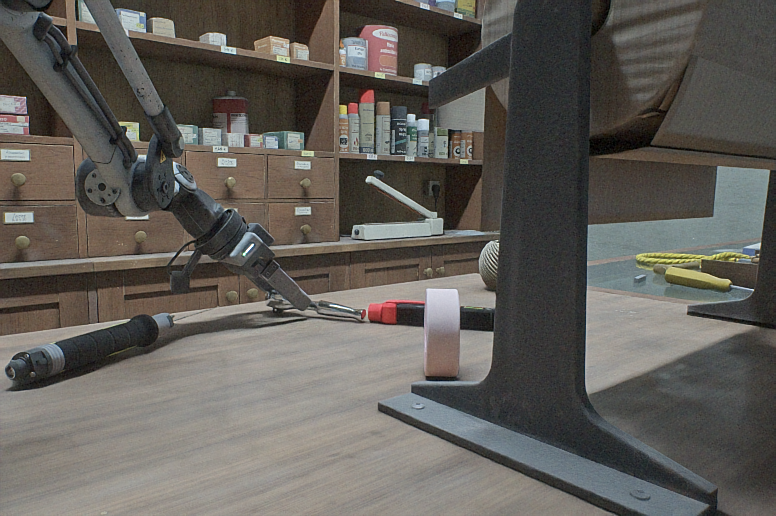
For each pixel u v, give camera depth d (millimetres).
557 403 335
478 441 344
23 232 1590
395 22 2659
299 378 472
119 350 515
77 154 1657
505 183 350
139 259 1707
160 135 499
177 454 337
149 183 498
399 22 2658
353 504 287
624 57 325
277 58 2033
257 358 525
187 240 1889
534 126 333
